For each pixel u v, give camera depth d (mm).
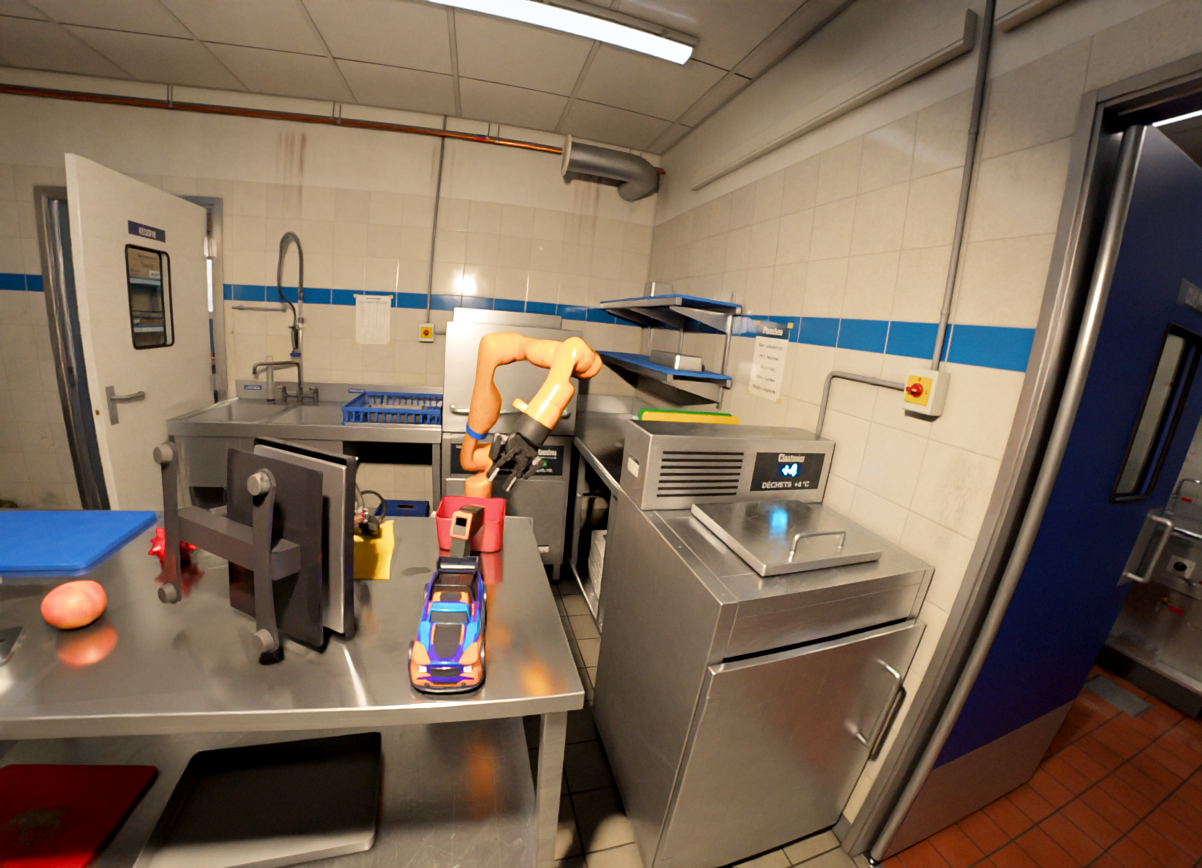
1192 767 1358
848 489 1295
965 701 924
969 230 911
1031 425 789
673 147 2570
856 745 1050
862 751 1071
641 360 2338
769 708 880
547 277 2772
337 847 809
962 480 938
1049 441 791
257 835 825
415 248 2505
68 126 1797
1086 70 658
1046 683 1088
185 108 1874
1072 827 1163
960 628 907
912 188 1053
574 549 2423
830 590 873
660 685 1017
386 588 872
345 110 2184
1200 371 922
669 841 931
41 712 450
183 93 1922
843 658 910
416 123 2312
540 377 2198
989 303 875
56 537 793
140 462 1727
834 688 934
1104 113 642
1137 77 584
